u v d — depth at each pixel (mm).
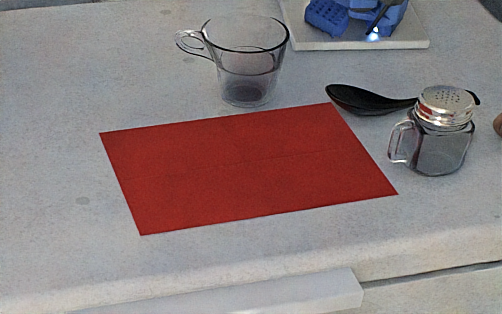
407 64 1142
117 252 875
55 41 1145
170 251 879
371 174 976
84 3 1344
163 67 1113
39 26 1170
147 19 1194
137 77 1094
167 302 854
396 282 947
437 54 1162
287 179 964
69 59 1117
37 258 864
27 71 1093
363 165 987
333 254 889
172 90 1078
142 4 1222
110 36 1159
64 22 1180
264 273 876
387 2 1104
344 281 884
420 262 923
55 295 833
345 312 958
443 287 971
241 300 860
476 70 1139
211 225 908
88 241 884
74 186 943
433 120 926
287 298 865
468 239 920
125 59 1122
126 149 990
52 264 859
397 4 1111
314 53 1151
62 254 869
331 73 1119
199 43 1156
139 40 1155
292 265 880
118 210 919
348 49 1158
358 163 989
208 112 1048
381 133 1033
